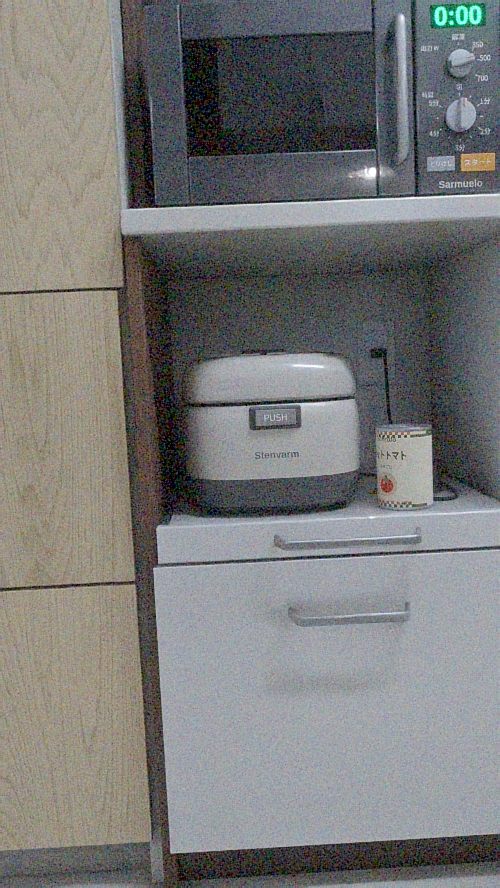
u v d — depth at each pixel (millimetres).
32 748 976
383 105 937
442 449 1328
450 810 968
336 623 902
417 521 927
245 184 943
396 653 944
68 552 951
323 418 961
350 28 927
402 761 960
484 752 961
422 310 1375
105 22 885
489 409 1078
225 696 944
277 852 1020
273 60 1031
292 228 895
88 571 954
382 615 903
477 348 1117
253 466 960
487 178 950
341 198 953
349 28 926
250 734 950
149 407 934
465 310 1164
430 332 1368
